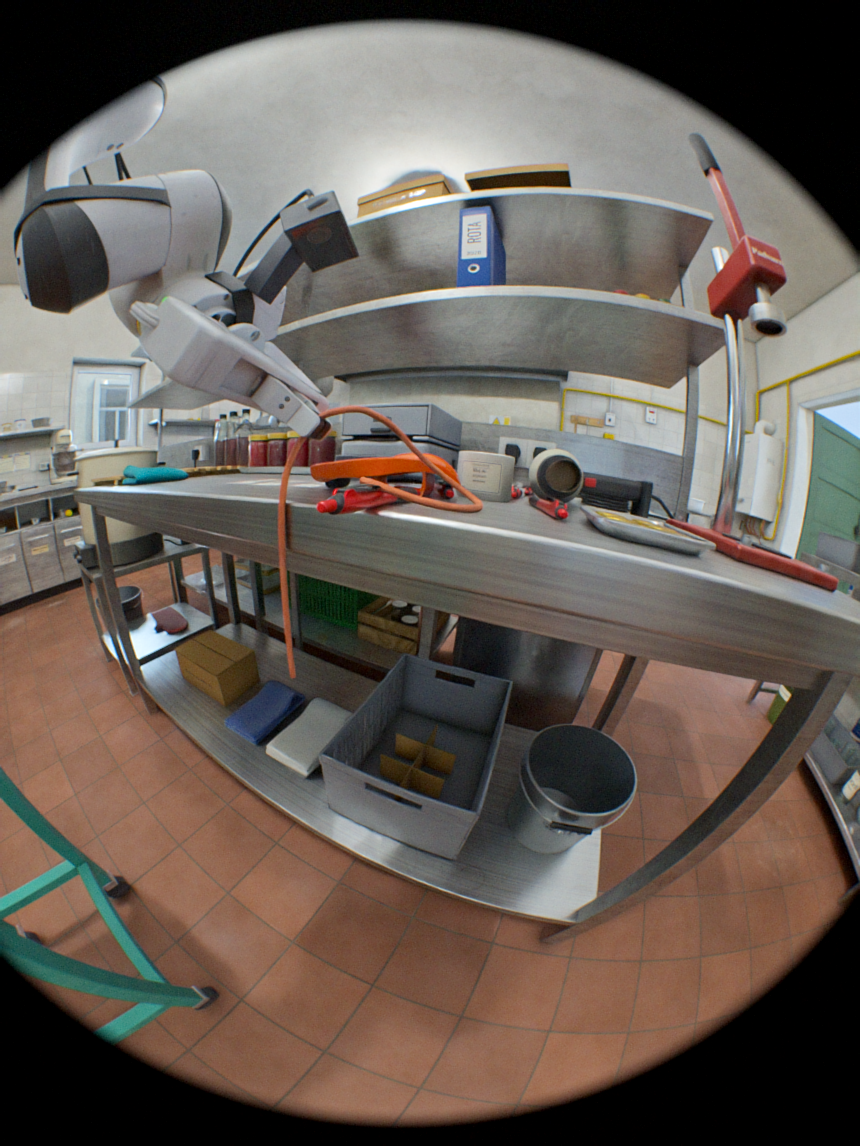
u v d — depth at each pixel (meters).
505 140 0.548
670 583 0.127
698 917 0.260
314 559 0.302
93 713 0.824
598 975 0.232
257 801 0.722
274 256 0.158
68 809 0.436
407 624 1.252
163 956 0.214
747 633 0.109
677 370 0.504
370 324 0.625
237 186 0.827
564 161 0.589
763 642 0.104
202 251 0.143
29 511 1.526
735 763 0.712
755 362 1.406
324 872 0.553
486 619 0.242
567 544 0.149
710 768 0.739
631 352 0.515
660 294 0.498
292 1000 0.219
